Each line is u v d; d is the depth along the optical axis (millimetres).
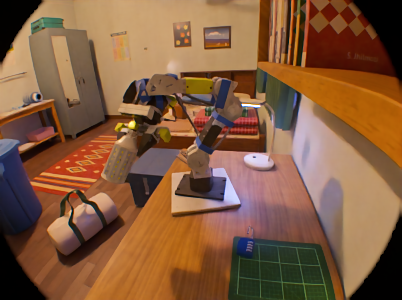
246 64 3351
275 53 484
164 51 3562
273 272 408
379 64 219
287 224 537
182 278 413
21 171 1399
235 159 908
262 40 638
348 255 375
